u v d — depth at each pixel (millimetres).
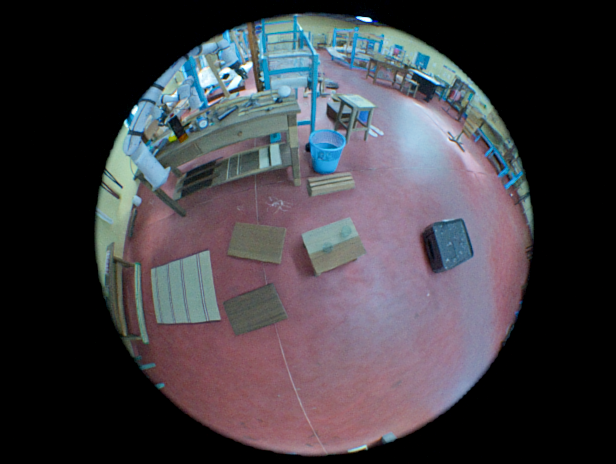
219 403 648
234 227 1162
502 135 1719
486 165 1993
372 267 1155
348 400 762
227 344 905
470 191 1542
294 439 534
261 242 1129
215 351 868
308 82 1103
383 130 1783
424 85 2415
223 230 1219
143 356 621
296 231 1235
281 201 1320
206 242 1176
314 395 787
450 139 1977
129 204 1129
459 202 1438
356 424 630
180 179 1153
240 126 702
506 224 1423
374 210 1322
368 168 1490
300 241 1209
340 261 944
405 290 1093
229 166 1186
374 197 1368
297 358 909
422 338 941
